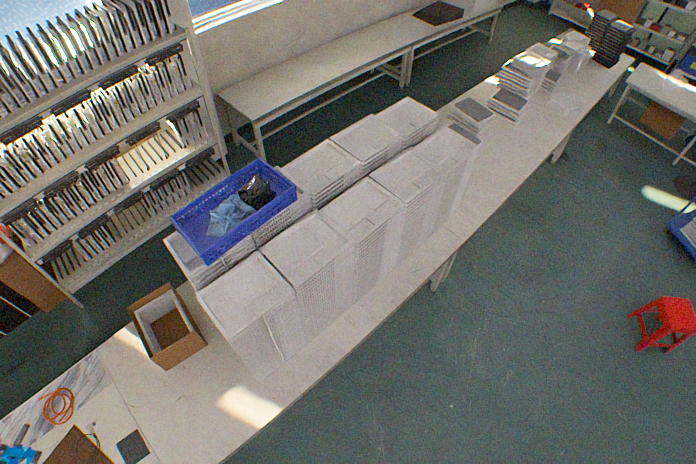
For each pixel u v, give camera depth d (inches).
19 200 85.88
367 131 91.57
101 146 96.42
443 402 106.75
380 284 98.12
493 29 226.40
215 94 151.28
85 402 78.15
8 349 112.39
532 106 145.34
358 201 80.17
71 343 115.15
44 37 75.69
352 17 176.32
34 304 119.39
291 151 168.93
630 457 93.18
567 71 165.33
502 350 115.63
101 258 120.54
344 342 89.10
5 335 115.42
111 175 107.69
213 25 130.01
